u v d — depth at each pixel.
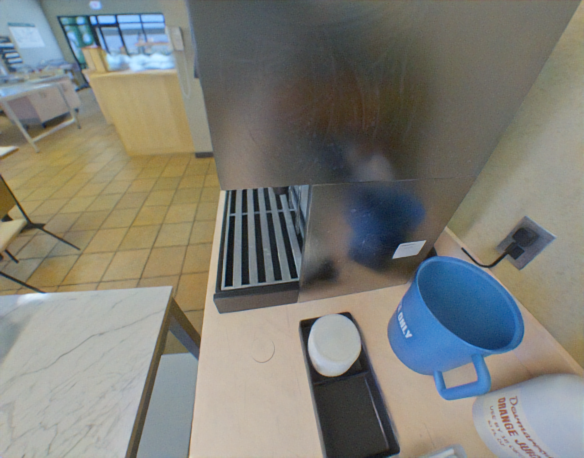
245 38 0.188
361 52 0.211
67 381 0.428
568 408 0.233
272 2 0.174
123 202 2.247
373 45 0.209
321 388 0.404
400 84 0.239
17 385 0.410
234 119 0.233
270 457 0.326
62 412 0.387
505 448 0.302
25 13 5.759
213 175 2.755
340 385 0.409
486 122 0.293
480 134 0.305
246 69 0.204
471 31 0.213
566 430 0.228
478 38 0.218
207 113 0.224
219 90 0.212
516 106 0.283
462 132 0.297
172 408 0.821
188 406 0.832
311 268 0.446
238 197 0.779
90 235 1.848
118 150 3.284
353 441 0.342
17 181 2.497
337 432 0.352
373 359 0.451
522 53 0.235
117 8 6.837
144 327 0.537
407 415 0.374
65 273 1.527
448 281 0.448
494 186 0.506
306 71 0.215
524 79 0.258
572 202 0.360
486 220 0.533
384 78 0.232
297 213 0.454
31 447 0.341
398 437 0.349
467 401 0.389
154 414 0.800
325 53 0.207
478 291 0.406
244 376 0.418
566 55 0.342
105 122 4.414
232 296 0.468
